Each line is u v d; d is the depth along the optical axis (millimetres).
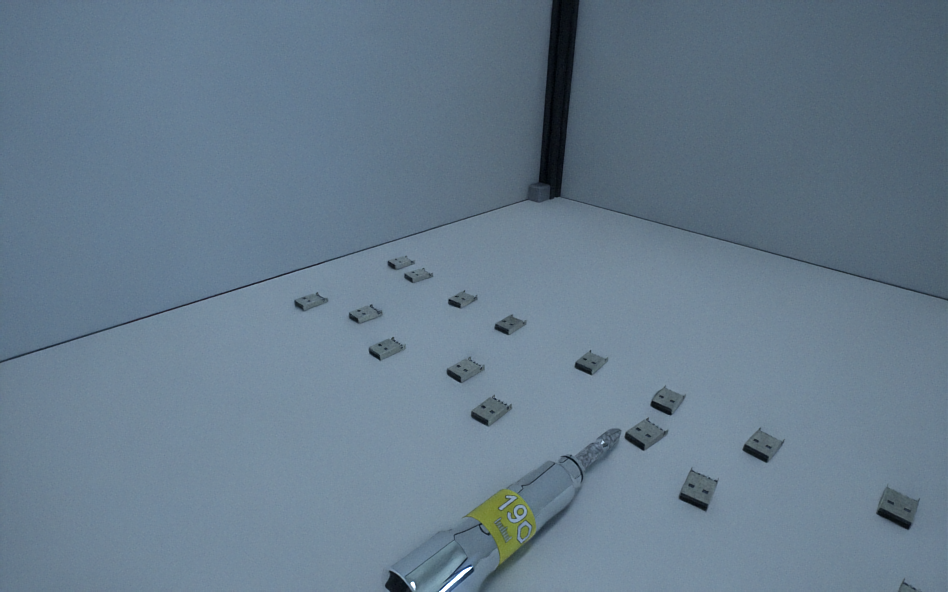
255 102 367
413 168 487
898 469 255
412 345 340
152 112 326
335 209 442
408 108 461
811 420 285
